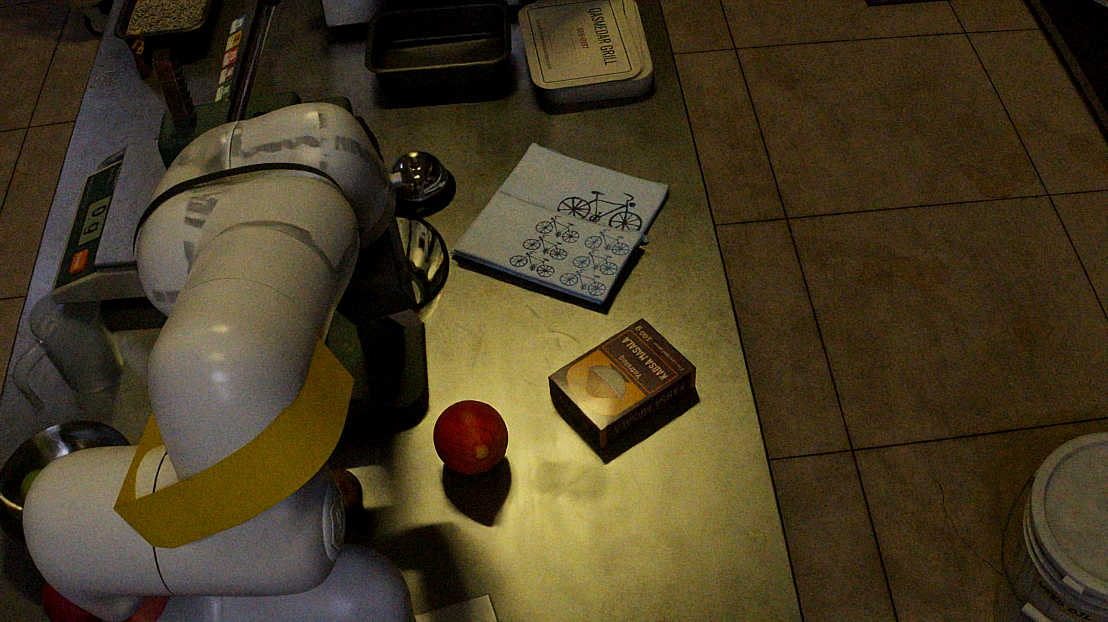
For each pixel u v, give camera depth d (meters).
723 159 2.707
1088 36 2.774
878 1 3.050
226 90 1.496
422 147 1.471
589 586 1.075
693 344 1.248
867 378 2.289
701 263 1.320
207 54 1.629
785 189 2.634
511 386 1.227
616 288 1.304
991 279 2.432
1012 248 2.484
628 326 1.269
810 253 2.507
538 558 1.097
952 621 1.948
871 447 2.187
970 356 2.307
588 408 1.165
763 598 1.056
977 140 2.707
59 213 1.439
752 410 1.190
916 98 2.813
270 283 0.583
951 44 2.944
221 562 0.581
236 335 0.543
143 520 0.569
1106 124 2.598
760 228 2.562
